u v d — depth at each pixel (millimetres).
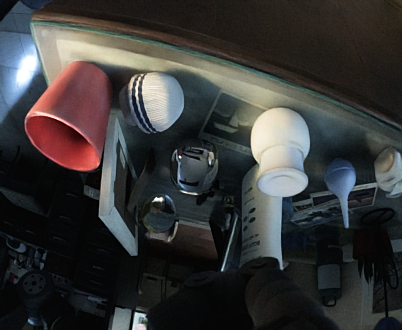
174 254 4593
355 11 486
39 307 451
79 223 2225
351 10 480
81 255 2164
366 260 568
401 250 632
